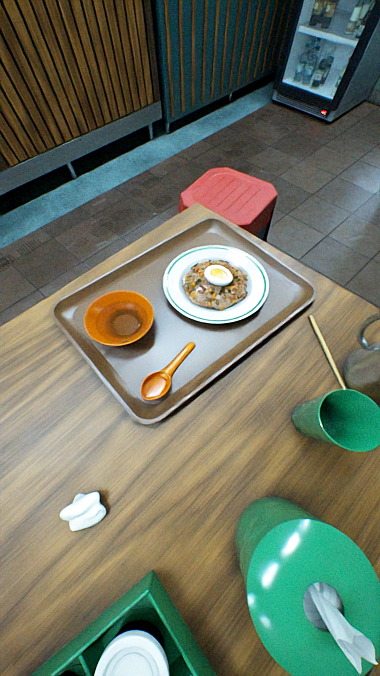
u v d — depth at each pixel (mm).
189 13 1494
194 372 417
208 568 311
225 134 2023
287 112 2164
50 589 304
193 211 587
